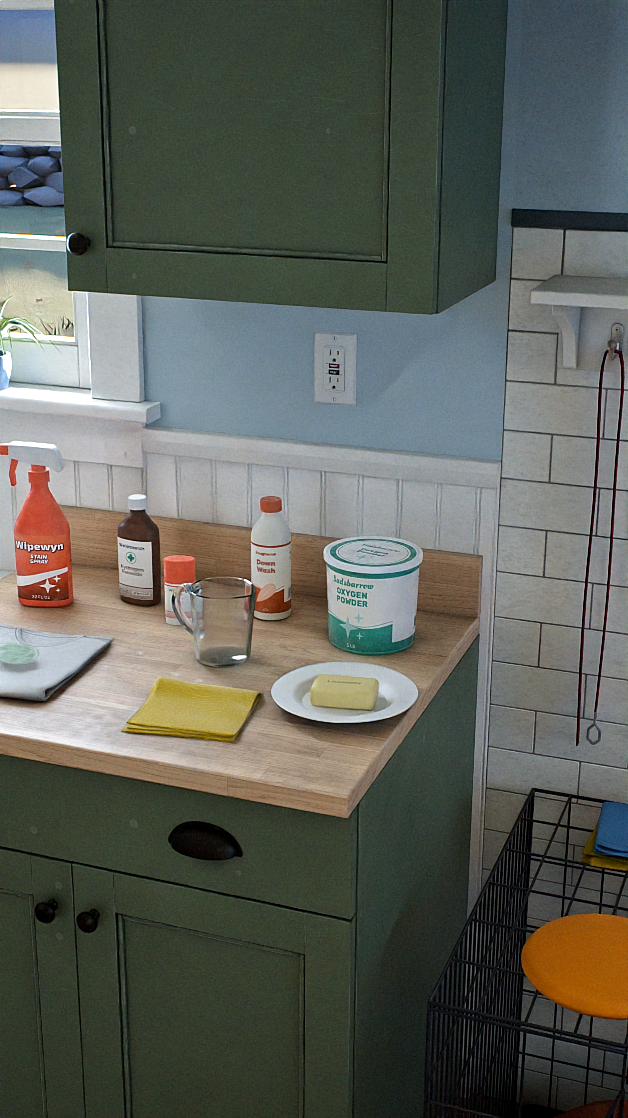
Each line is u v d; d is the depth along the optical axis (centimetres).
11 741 192.9
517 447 224.3
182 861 192.2
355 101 184.1
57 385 254.5
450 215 189.8
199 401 240.7
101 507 253.5
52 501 232.3
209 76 189.7
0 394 248.4
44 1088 213.8
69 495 255.0
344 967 188.3
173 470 246.4
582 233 211.2
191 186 195.1
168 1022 202.5
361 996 193.9
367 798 185.5
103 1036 206.4
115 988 202.9
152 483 248.5
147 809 191.6
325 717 193.9
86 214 200.8
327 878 185.0
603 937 192.4
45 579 234.5
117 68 193.7
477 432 225.8
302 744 190.5
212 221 195.6
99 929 200.7
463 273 199.4
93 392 245.1
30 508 231.8
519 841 232.4
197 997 199.3
